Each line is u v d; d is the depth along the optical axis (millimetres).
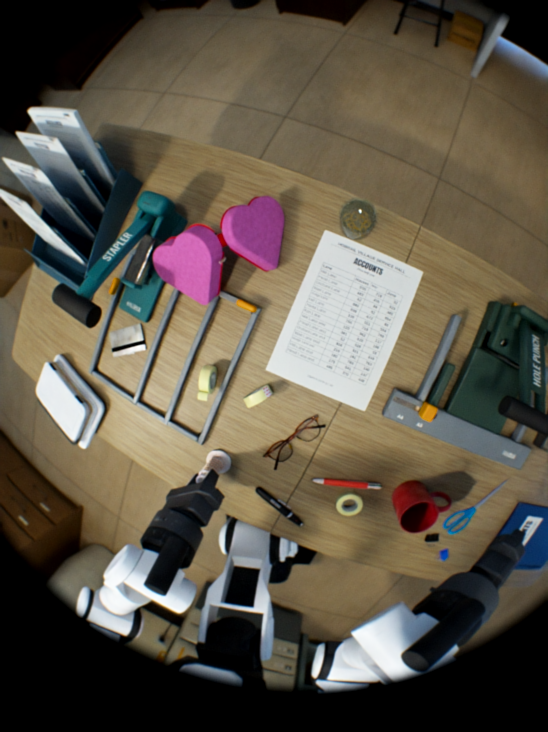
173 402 640
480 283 615
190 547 394
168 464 661
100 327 672
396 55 1361
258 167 645
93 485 1489
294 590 1409
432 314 622
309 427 630
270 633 505
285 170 641
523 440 606
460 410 589
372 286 627
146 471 1459
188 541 398
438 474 621
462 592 235
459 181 1349
